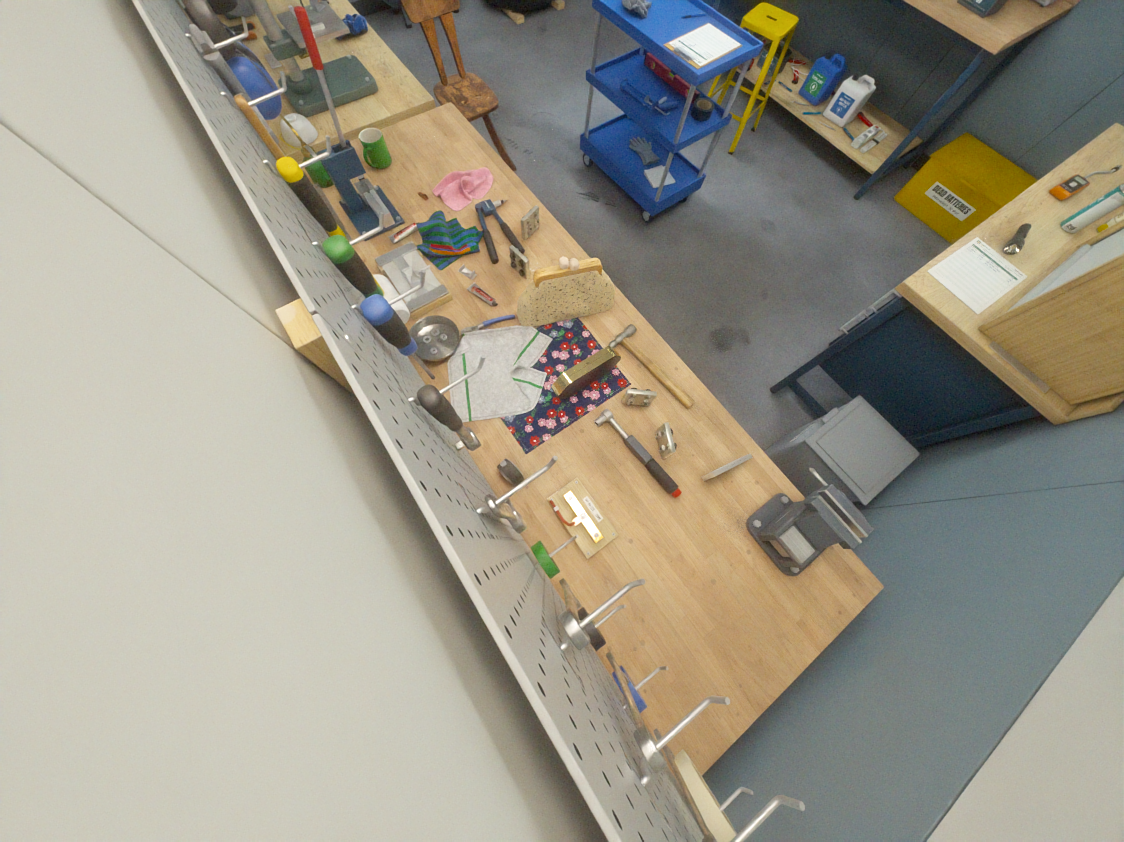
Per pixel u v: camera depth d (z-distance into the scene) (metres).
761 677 0.849
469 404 1.047
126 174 0.144
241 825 0.053
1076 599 0.661
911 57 2.507
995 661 0.658
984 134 2.426
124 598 0.056
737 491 0.994
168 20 0.414
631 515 0.962
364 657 0.101
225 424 0.106
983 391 1.302
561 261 0.980
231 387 0.121
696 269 2.379
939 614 0.818
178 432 0.087
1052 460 1.014
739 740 0.872
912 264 2.463
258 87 0.693
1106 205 1.268
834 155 2.802
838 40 2.757
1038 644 0.637
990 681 0.635
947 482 1.253
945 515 1.106
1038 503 0.913
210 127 0.237
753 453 1.032
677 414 1.063
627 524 0.953
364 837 0.069
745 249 2.452
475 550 0.201
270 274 0.258
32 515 0.052
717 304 2.292
